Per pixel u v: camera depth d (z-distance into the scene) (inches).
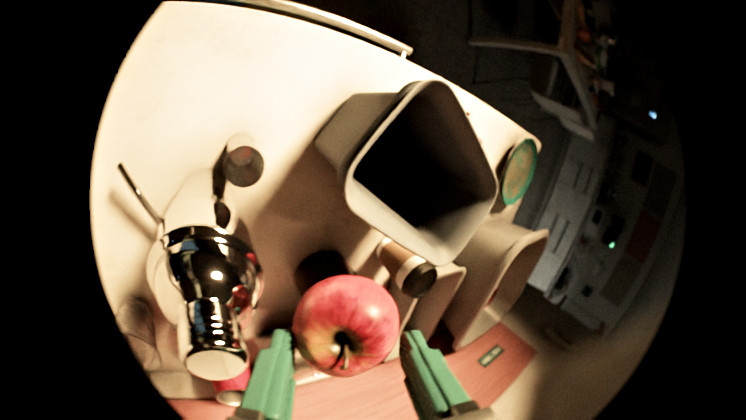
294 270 13.92
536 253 26.04
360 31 12.18
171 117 7.00
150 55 5.16
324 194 13.10
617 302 110.08
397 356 20.59
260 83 8.87
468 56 60.15
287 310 14.82
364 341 4.72
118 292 6.86
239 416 2.13
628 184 112.48
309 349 4.58
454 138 9.94
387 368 19.99
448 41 54.39
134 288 7.64
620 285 110.71
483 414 2.44
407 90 7.42
